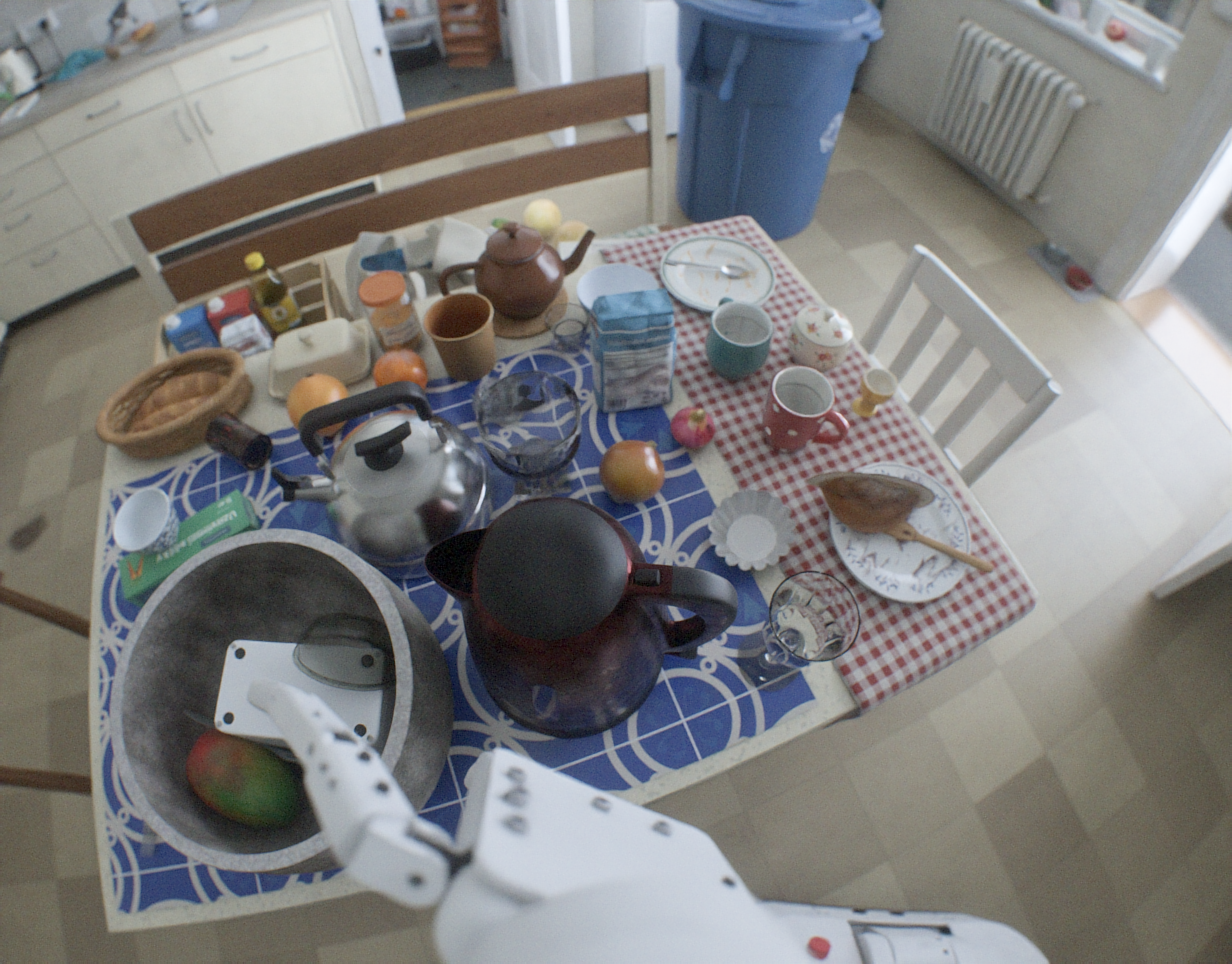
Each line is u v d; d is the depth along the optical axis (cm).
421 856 10.7
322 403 74.3
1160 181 161.8
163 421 77.6
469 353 79.9
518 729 58.5
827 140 185.1
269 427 81.9
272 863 36.1
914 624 62.6
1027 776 111.1
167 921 44.9
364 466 64.0
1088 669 123.5
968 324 84.3
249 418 83.0
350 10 219.8
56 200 179.1
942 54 239.3
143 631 46.8
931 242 219.4
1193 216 164.8
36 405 187.7
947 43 233.4
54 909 93.5
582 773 55.8
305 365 81.6
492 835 11.4
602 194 238.5
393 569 65.7
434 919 102.5
